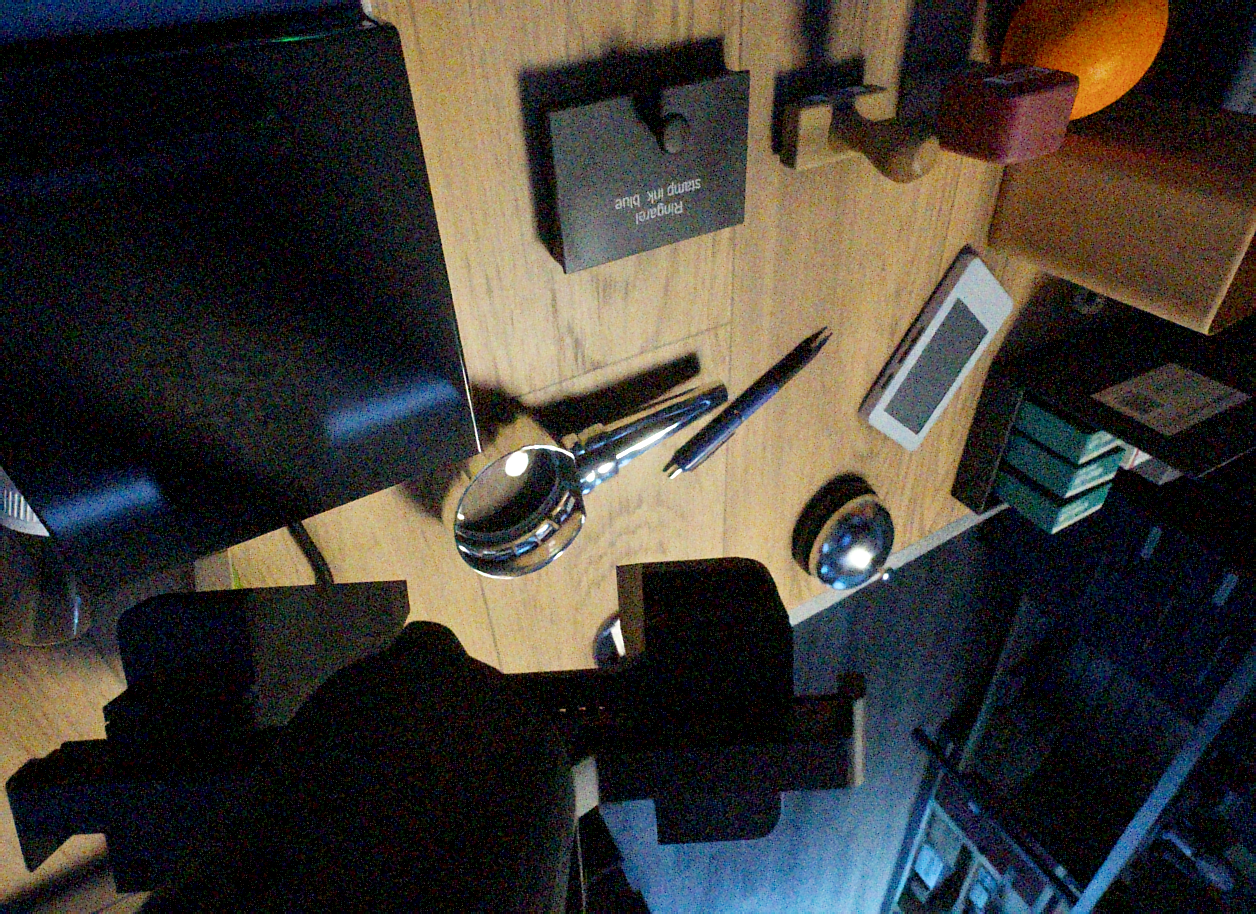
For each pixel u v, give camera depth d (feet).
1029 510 1.994
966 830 11.378
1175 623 6.633
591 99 1.032
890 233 1.516
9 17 0.489
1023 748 9.356
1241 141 1.386
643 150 1.083
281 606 0.545
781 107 1.234
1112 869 8.060
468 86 0.975
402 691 0.377
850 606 7.958
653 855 8.575
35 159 0.476
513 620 1.525
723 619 0.460
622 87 1.081
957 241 1.636
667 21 1.065
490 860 0.304
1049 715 9.576
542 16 0.978
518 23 0.968
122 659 0.509
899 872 13.935
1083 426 1.802
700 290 1.342
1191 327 1.363
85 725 1.158
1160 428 1.713
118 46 0.681
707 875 9.684
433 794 0.313
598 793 0.452
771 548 1.866
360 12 0.631
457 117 0.988
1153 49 1.244
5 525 0.861
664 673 0.458
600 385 1.335
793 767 0.447
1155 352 2.015
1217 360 1.980
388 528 1.259
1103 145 1.414
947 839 12.297
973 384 1.962
